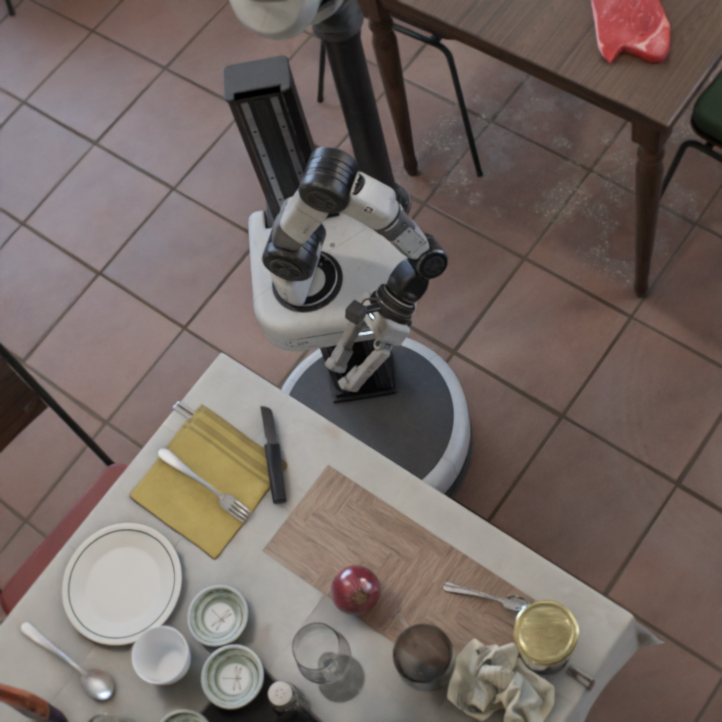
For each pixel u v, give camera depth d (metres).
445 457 2.562
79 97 3.426
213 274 3.090
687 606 2.549
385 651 1.840
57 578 1.971
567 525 2.667
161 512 1.993
